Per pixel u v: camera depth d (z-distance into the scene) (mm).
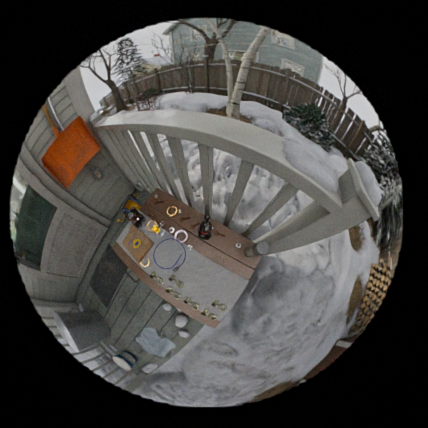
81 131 379
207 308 405
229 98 1733
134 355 452
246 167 272
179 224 566
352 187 107
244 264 482
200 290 440
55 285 357
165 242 530
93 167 686
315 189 156
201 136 216
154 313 761
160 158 468
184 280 459
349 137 1104
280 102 1869
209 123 221
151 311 767
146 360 444
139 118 283
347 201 120
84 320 370
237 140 190
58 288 394
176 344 617
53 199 370
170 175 597
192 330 700
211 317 380
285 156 175
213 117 238
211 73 1953
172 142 333
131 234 542
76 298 655
